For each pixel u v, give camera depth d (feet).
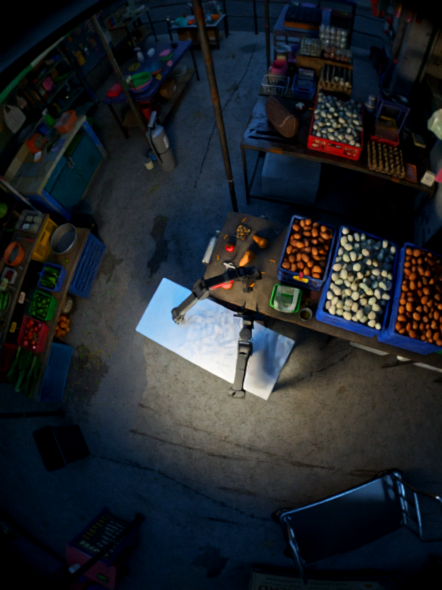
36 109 9.736
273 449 7.963
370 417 7.899
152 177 10.756
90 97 11.741
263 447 8.007
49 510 7.752
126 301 9.525
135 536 7.426
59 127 8.319
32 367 7.509
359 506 6.379
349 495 6.516
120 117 12.084
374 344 6.009
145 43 14.390
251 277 5.762
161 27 15.051
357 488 6.545
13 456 8.392
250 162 10.504
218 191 10.275
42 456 6.875
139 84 8.450
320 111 6.623
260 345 6.122
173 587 6.739
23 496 7.918
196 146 10.968
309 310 6.235
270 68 8.114
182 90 11.134
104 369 9.015
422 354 5.819
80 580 6.144
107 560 5.395
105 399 8.751
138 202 10.505
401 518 6.056
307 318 6.280
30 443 8.508
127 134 11.643
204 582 6.777
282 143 7.096
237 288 6.609
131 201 10.555
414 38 6.267
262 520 7.365
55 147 8.382
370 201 9.678
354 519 6.279
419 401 7.815
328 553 6.040
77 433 8.236
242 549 7.109
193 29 12.432
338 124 6.444
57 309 8.262
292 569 6.718
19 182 8.361
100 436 8.450
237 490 7.710
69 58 9.044
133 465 8.135
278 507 7.445
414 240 8.111
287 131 6.757
